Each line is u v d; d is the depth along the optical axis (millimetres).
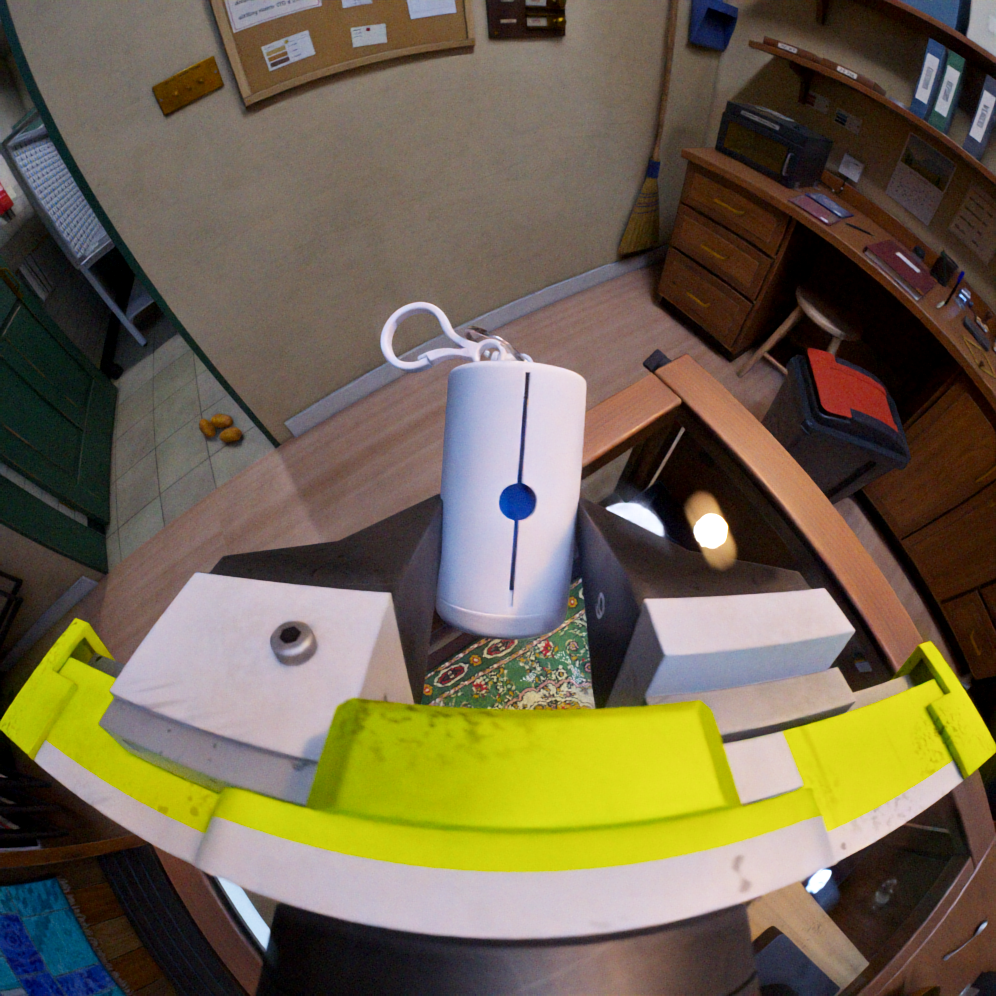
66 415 1224
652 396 319
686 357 337
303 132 656
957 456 670
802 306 1036
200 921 147
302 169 737
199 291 824
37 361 1046
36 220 1062
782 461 286
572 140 1028
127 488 1435
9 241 825
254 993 116
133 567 1261
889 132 522
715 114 1069
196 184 604
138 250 626
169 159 511
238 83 455
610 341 1549
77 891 431
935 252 651
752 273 1081
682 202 1152
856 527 1131
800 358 915
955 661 830
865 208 809
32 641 1088
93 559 1189
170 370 1750
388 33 517
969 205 422
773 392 1404
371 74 606
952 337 554
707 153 944
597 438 305
